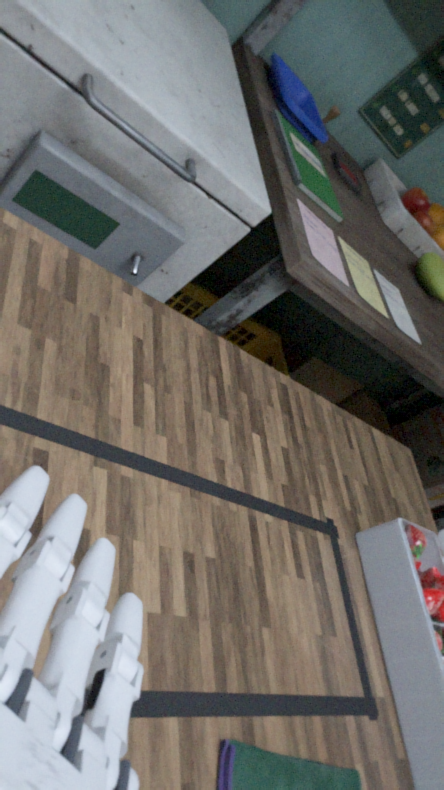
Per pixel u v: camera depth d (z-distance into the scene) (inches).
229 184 29.84
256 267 70.55
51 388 19.31
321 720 21.46
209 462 23.79
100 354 21.95
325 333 83.76
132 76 26.15
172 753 16.26
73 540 7.72
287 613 22.92
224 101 34.71
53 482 17.58
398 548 27.87
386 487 35.94
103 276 24.44
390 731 24.29
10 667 5.44
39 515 16.67
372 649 26.20
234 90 37.43
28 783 4.58
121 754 6.28
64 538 7.56
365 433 37.55
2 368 18.19
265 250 68.26
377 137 56.83
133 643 7.57
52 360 19.95
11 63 23.68
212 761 17.11
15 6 21.96
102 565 8.00
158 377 23.96
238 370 29.17
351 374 94.24
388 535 28.51
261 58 48.55
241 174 30.85
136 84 26.06
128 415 21.49
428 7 47.12
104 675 6.79
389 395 101.61
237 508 23.73
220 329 38.81
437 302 55.59
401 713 25.00
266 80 46.16
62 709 5.73
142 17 30.85
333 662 23.63
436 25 48.39
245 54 45.54
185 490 21.87
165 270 34.67
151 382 23.45
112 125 26.41
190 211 31.06
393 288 44.91
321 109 53.65
